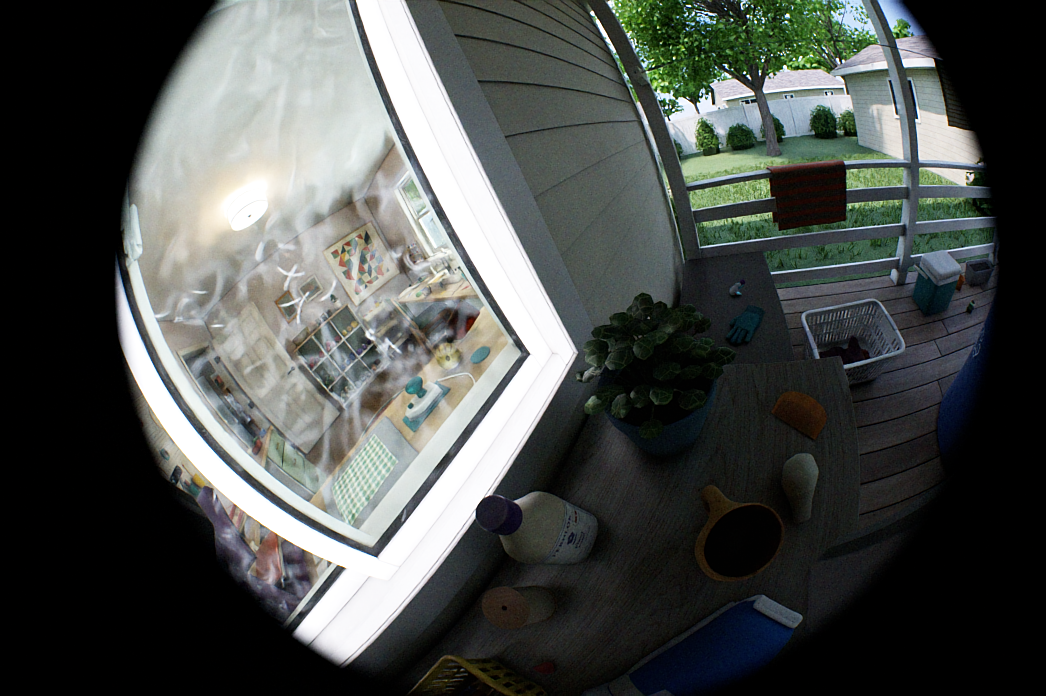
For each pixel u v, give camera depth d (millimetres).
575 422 447
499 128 349
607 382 365
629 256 748
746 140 7102
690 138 9445
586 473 353
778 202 1039
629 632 83
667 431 243
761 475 211
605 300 587
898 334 394
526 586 185
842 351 745
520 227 373
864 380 542
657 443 275
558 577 194
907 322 467
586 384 482
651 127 1208
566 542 186
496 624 94
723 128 8380
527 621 102
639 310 290
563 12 651
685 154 10000
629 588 151
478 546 218
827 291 1120
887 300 681
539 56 472
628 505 275
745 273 1055
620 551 211
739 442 277
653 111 1145
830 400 220
